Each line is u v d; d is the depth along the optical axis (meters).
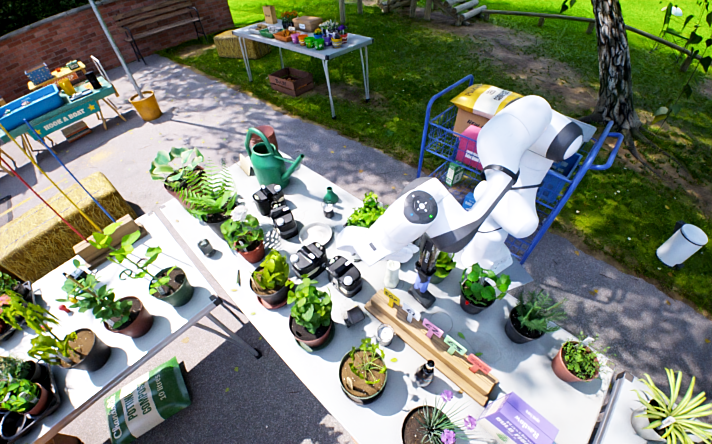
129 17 4.844
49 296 1.063
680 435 0.585
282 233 1.160
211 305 1.031
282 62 4.172
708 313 1.565
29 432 0.749
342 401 0.804
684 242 1.657
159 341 0.935
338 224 1.241
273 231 1.232
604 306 1.656
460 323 0.936
